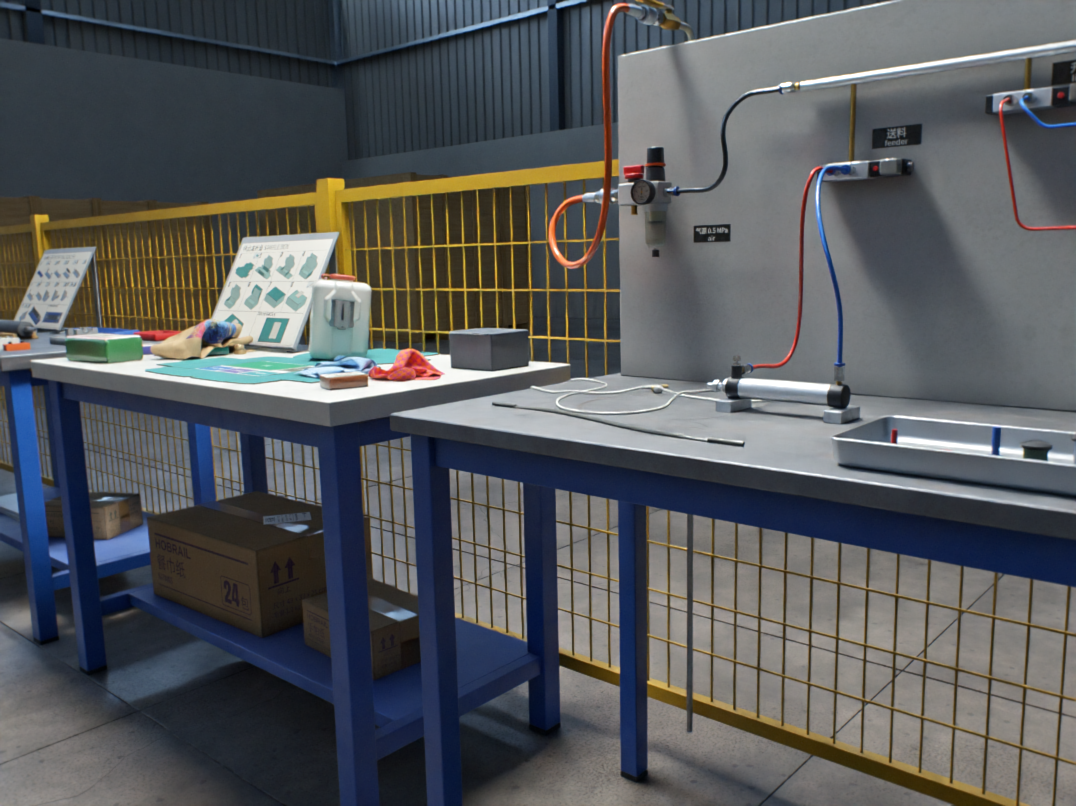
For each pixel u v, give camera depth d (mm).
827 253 1160
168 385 1787
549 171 1877
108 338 2102
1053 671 2230
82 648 2325
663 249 1590
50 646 2516
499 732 2002
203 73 17275
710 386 1307
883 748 1902
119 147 16232
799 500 948
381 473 4497
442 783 1389
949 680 2196
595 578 2952
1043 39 1174
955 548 851
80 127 15712
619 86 1605
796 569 2993
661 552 3197
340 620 1552
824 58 1362
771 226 1453
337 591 1546
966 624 2522
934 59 1262
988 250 1250
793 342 1389
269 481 4384
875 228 1346
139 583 3003
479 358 1810
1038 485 809
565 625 2579
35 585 2498
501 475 1230
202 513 2373
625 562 1739
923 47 1270
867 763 1591
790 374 1466
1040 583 2818
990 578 2871
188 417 1823
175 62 17027
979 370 1278
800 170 1409
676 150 1547
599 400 1400
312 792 1791
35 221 3571
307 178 19176
